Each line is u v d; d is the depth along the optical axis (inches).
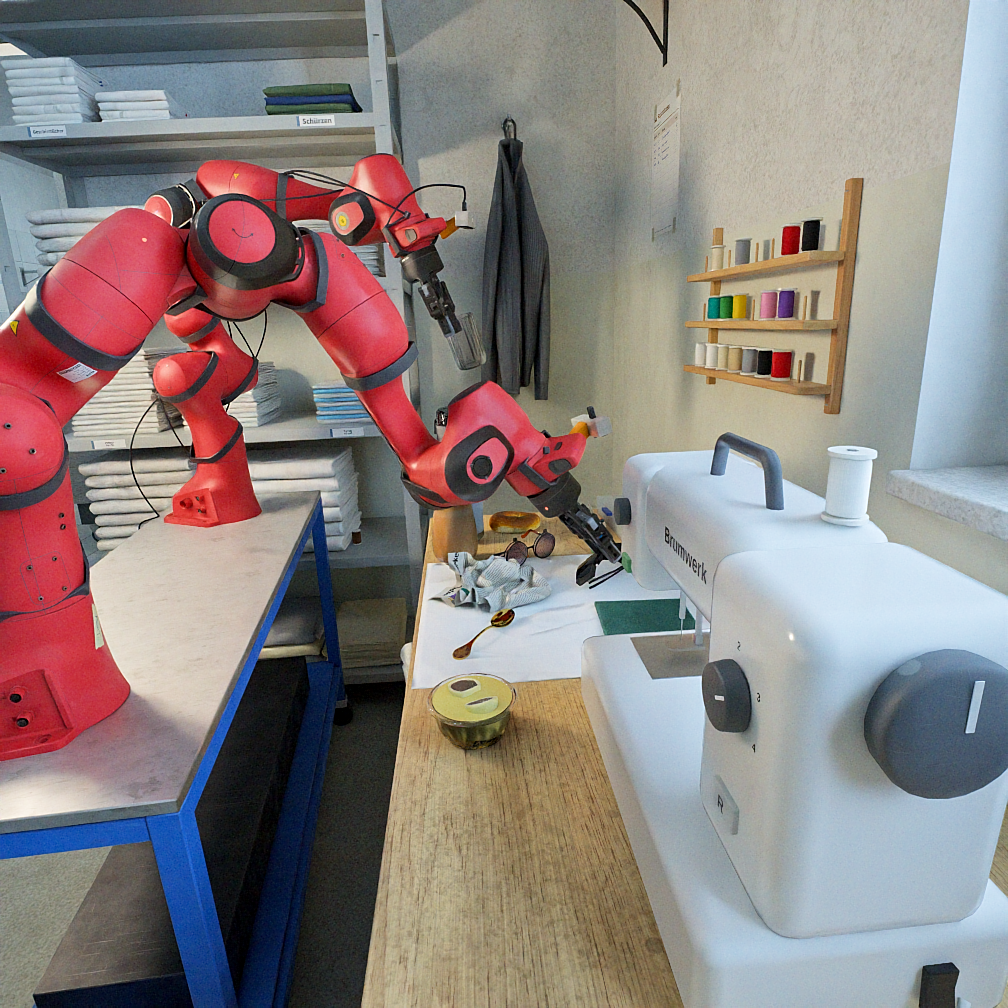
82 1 58.03
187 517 58.05
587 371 82.82
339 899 51.68
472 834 20.37
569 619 34.71
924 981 13.26
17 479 22.91
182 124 58.44
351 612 83.71
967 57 23.78
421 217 45.97
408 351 33.37
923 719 10.42
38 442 23.06
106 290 25.94
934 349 26.84
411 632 85.10
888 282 28.93
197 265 27.56
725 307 42.71
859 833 12.17
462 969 16.03
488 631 33.72
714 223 48.11
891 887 12.62
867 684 11.23
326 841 57.69
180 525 57.13
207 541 52.43
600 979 15.64
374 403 35.20
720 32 44.91
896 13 27.16
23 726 26.22
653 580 22.36
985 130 24.54
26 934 49.15
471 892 18.26
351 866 54.88
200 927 25.03
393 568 88.66
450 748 24.59
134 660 33.54
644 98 63.33
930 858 12.47
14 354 25.95
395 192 44.80
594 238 78.38
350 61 71.50
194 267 27.97
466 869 19.05
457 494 33.72
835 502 15.10
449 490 33.77
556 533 48.91
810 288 35.47
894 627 11.28
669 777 17.84
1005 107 24.35
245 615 38.45
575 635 32.93
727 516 16.28
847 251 31.10
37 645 26.47
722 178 46.18
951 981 13.19
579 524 37.79
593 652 24.89
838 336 32.23
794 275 37.08
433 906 17.85
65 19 61.16
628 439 77.25
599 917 17.32
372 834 58.33
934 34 25.09
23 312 25.15
